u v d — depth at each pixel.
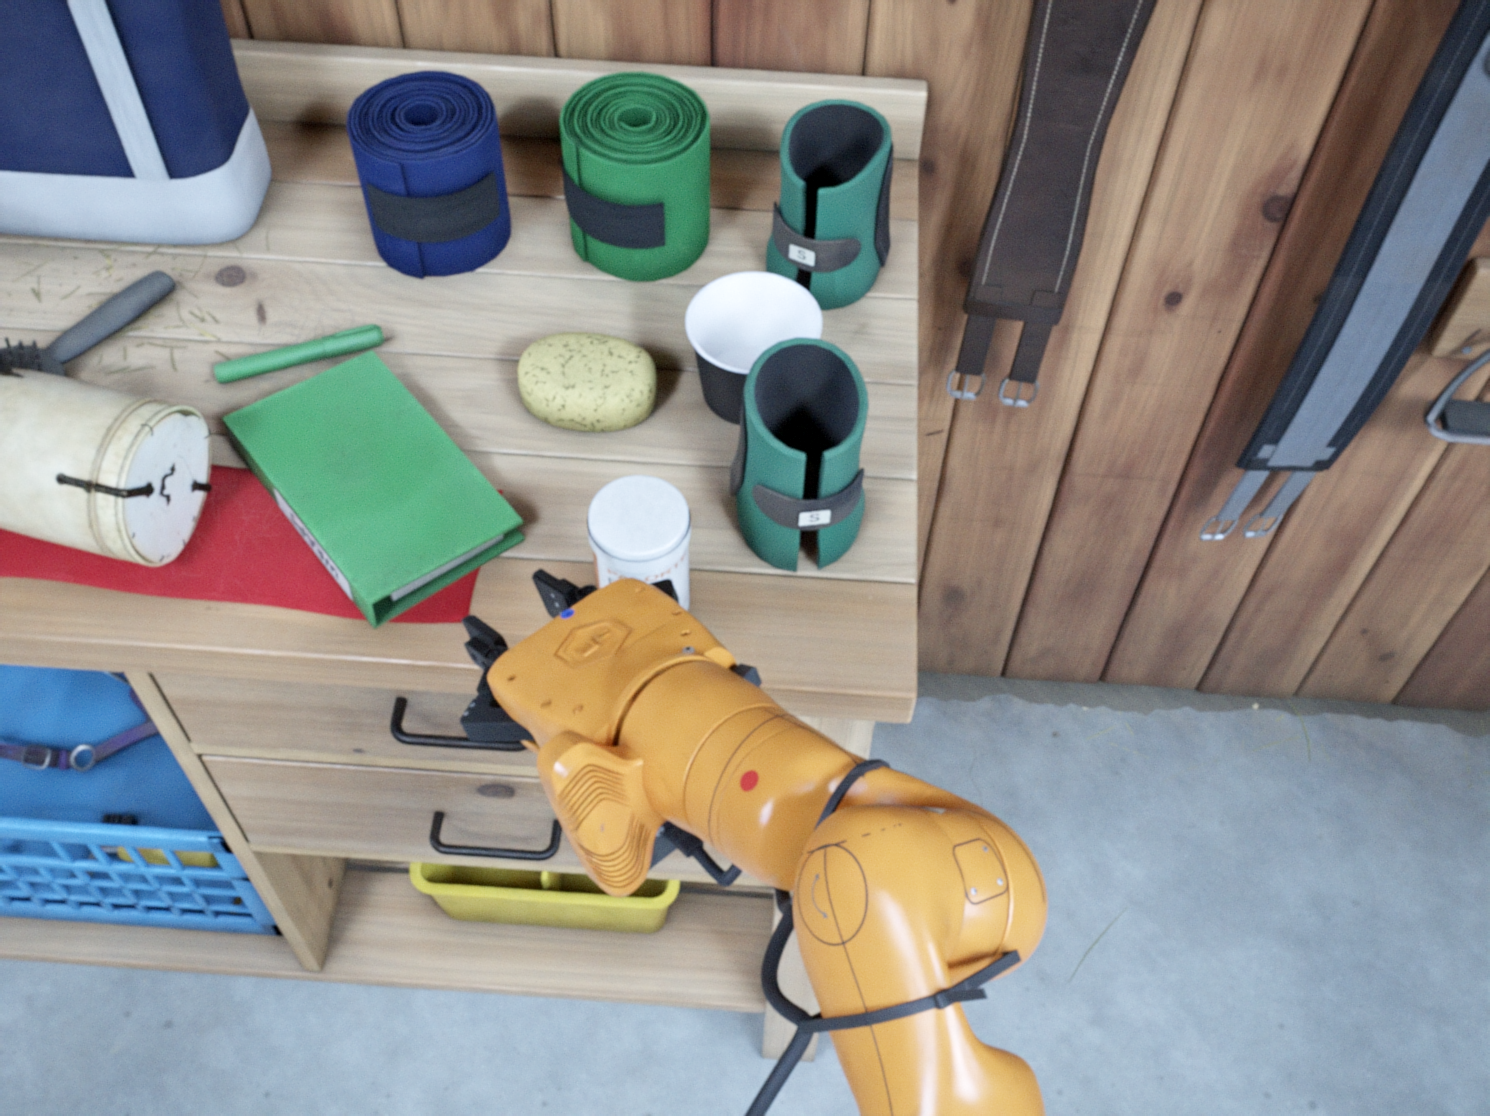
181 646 1.004
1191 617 1.874
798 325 1.126
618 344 1.114
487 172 1.155
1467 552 1.733
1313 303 1.435
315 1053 1.723
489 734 0.784
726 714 0.682
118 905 1.643
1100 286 1.435
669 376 1.151
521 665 0.775
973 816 0.614
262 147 1.238
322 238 1.229
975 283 1.364
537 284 1.204
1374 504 1.672
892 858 0.565
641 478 0.964
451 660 1.002
